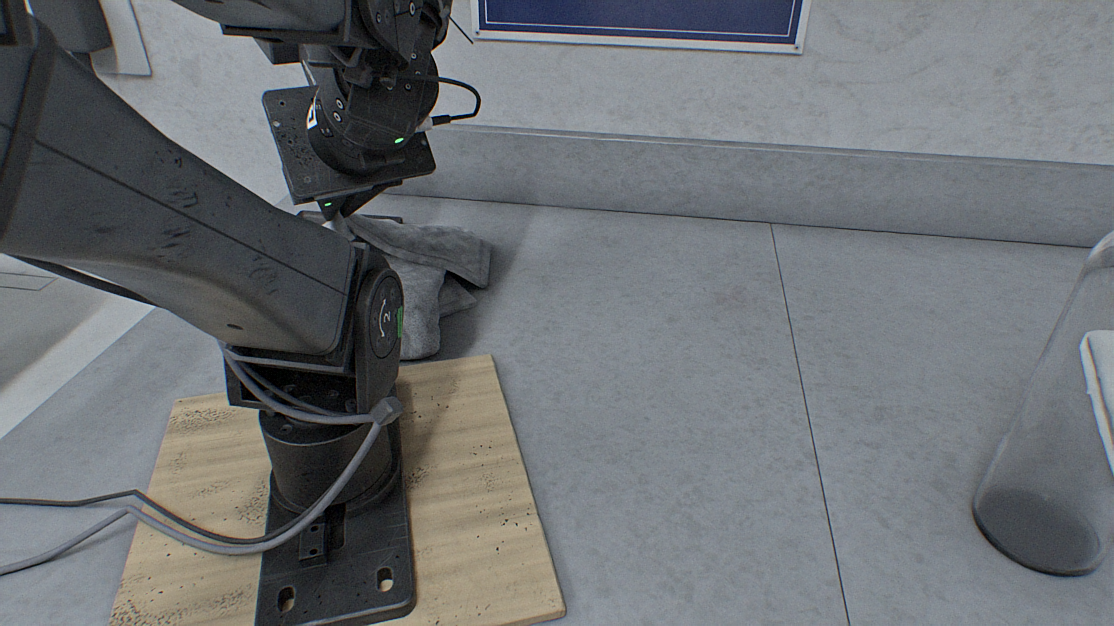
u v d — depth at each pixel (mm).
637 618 359
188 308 280
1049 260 677
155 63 770
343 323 334
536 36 688
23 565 377
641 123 722
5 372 615
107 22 748
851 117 686
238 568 372
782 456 456
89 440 462
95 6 729
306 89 476
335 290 316
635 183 737
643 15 662
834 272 654
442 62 720
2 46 151
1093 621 360
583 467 446
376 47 344
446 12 412
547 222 735
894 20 635
